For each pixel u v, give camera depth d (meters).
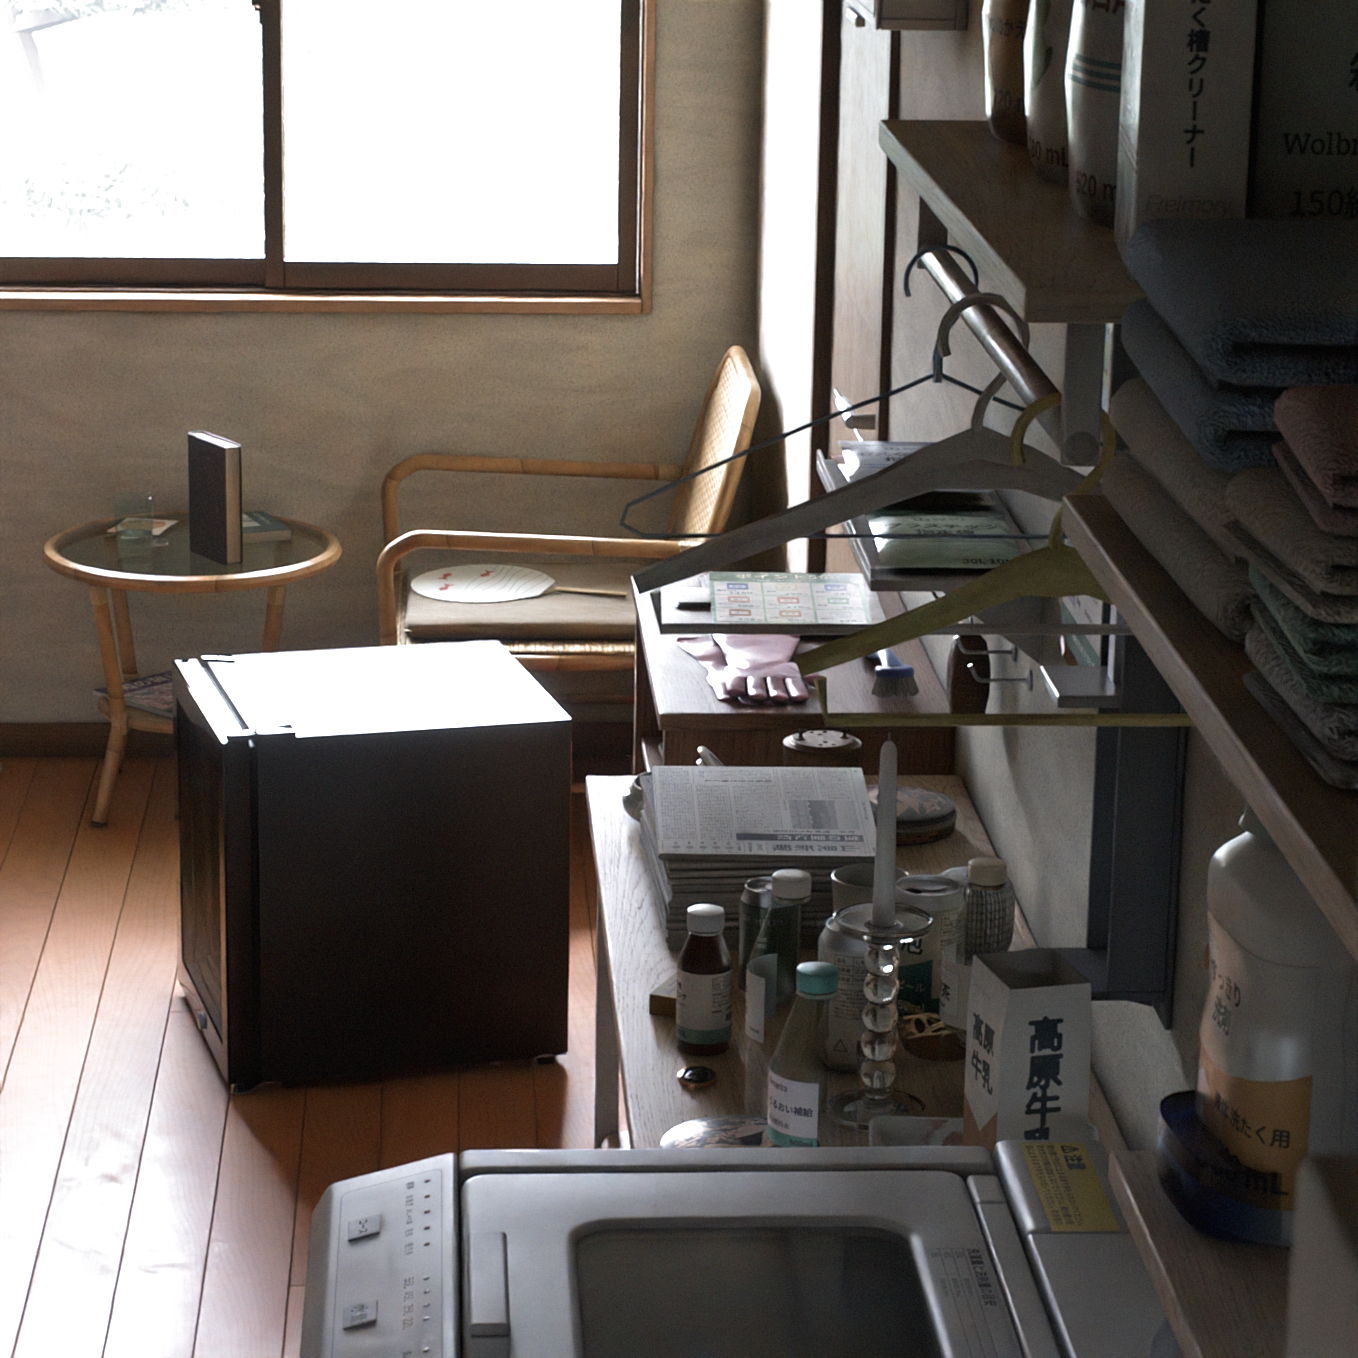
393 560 6.032
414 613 6.213
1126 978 2.850
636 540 6.059
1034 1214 2.525
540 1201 2.542
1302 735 1.457
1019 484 2.290
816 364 5.478
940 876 3.289
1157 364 1.709
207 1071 5.311
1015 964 2.833
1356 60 1.973
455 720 5.202
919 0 3.955
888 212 4.598
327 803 5.150
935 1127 3.016
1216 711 1.519
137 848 6.260
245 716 5.203
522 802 5.230
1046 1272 2.437
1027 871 3.561
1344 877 1.319
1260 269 1.678
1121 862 2.825
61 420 6.593
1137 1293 2.408
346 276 6.604
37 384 6.573
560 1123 5.151
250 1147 5.052
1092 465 1.928
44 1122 5.122
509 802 5.224
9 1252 4.716
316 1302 2.456
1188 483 1.648
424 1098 5.229
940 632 2.313
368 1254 2.494
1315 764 1.432
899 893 3.256
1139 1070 2.992
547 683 6.774
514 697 5.318
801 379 5.778
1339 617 1.393
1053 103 2.212
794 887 2.999
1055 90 2.209
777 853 3.444
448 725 5.178
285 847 5.149
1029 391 2.040
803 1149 2.638
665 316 6.611
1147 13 1.867
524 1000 5.308
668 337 6.621
